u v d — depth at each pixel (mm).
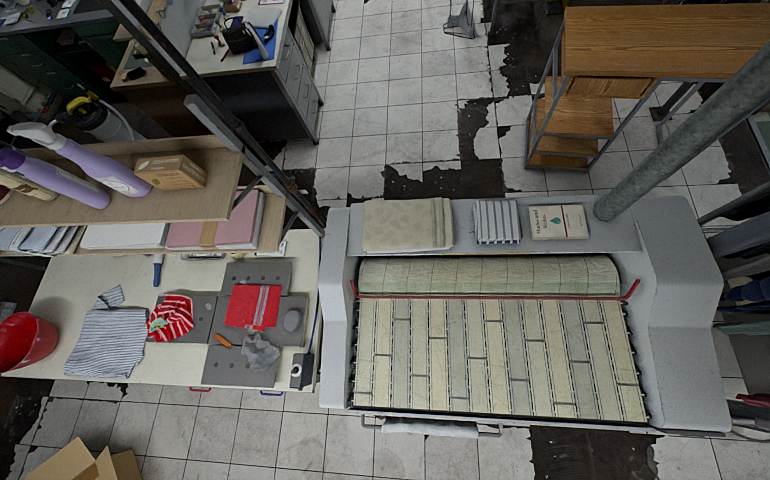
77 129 3598
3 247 1208
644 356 1162
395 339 1329
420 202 1281
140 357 1557
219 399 2312
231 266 1620
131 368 1540
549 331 1256
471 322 1310
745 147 2415
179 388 2383
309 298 1542
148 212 925
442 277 1369
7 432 2460
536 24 3163
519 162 2645
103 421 2377
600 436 1918
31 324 1665
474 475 1934
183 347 1555
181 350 1551
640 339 1183
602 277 1275
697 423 1054
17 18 2890
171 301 1593
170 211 915
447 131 2860
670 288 1083
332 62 3388
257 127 2813
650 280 1119
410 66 3205
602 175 2499
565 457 1906
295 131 2849
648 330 1139
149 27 592
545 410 1164
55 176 823
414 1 3545
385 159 2851
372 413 1256
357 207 1392
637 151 2529
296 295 1566
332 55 3426
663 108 2544
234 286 1556
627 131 2604
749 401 1065
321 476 2048
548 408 1165
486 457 1957
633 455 1862
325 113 3146
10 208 1011
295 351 1470
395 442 2056
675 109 2375
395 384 1268
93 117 2691
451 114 2920
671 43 1676
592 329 1236
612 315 1243
